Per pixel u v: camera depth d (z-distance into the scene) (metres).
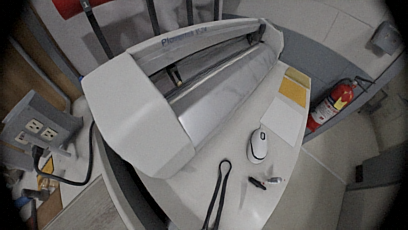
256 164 0.260
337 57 0.334
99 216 0.105
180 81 0.276
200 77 0.321
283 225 0.569
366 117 1.138
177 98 0.265
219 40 0.286
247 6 0.530
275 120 0.339
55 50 0.153
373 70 0.197
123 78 0.132
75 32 0.205
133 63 0.145
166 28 0.493
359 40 0.201
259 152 0.246
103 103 0.112
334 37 0.295
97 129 0.236
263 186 0.213
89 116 0.244
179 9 0.464
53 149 0.108
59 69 0.206
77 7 0.115
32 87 0.139
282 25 0.471
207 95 0.272
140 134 0.126
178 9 0.460
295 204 0.661
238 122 0.341
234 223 0.177
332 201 0.565
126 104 0.121
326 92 0.478
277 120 0.338
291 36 0.475
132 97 0.126
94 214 0.105
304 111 0.359
